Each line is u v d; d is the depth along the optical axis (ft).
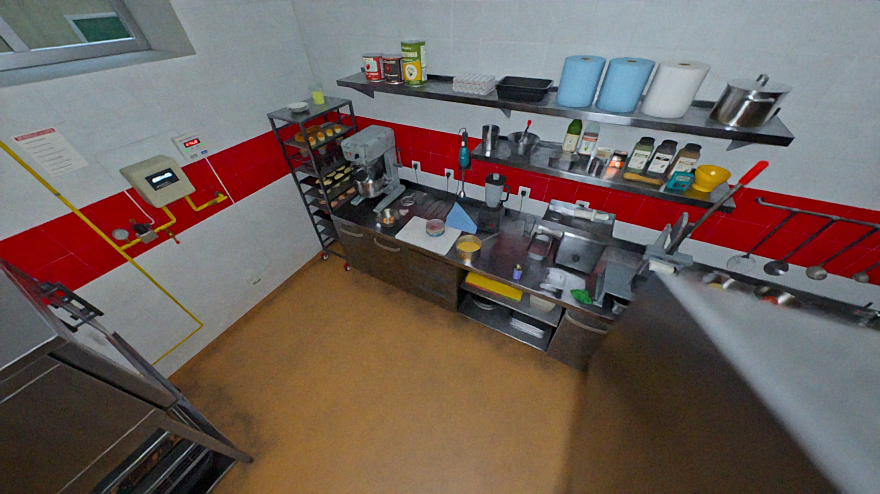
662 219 6.053
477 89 5.567
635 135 5.389
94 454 3.657
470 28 5.654
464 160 7.204
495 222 7.118
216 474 5.663
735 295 0.704
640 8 4.381
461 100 5.623
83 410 3.420
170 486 4.961
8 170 4.473
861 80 3.815
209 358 8.101
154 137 5.801
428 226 7.306
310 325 8.780
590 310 5.614
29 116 4.484
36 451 3.181
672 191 4.879
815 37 3.785
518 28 5.274
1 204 4.515
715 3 4.009
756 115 3.898
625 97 4.476
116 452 3.867
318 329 8.668
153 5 5.713
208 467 5.689
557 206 6.418
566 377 7.403
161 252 6.510
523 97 5.187
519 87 5.069
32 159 4.629
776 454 0.293
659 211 5.987
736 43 4.132
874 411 0.333
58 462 3.375
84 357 3.279
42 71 5.053
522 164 5.807
